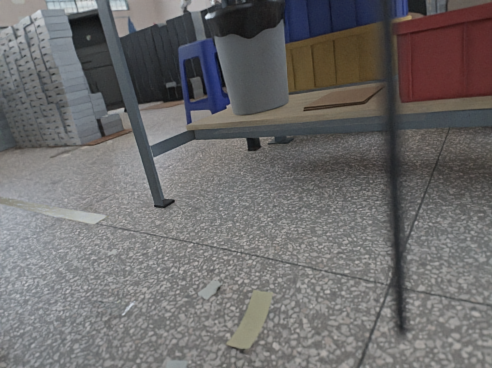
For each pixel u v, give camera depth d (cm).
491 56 61.1
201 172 124.4
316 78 131.1
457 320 42.4
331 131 80.9
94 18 429.2
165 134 218.6
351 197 79.9
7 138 332.7
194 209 93.2
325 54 126.0
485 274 48.5
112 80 419.1
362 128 76.5
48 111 257.9
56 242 92.4
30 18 228.1
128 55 488.7
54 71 233.9
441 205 68.4
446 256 54.0
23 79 262.4
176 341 49.4
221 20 93.6
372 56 117.1
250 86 98.7
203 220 85.3
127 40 479.2
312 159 111.4
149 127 263.5
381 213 70.4
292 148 128.3
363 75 121.0
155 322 54.1
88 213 108.3
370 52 117.0
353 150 110.9
